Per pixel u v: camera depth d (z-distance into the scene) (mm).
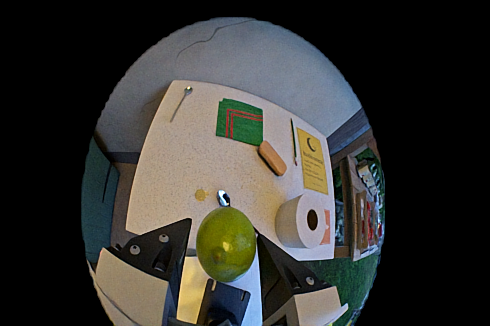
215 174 350
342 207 1214
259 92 421
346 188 623
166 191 315
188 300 318
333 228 428
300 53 210
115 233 917
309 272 79
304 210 282
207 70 350
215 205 338
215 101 386
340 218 1118
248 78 373
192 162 340
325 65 187
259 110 409
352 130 371
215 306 323
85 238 363
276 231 358
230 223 98
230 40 234
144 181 303
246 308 340
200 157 347
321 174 446
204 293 323
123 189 998
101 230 693
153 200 304
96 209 602
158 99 450
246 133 384
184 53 266
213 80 393
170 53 246
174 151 333
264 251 101
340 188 1694
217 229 95
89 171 411
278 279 74
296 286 65
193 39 214
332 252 412
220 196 334
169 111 346
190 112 360
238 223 100
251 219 354
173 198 317
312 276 75
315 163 445
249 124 393
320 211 295
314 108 401
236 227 97
